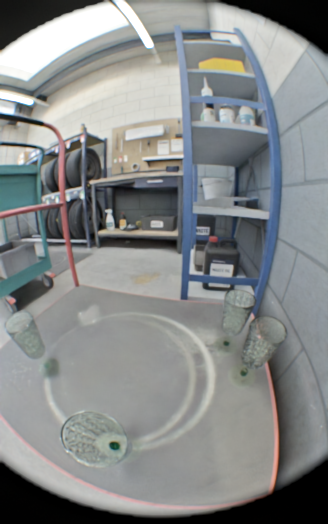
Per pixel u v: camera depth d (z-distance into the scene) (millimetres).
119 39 645
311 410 126
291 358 325
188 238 675
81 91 1610
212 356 359
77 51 671
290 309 415
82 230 1873
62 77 1152
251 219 948
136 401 245
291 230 455
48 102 1746
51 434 116
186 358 361
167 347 399
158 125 1613
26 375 235
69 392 236
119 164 2018
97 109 1746
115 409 220
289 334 383
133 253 1779
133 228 1860
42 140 2117
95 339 413
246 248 1052
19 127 1670
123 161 1991
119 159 1963
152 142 1813
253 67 280
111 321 496
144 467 95
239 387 257
